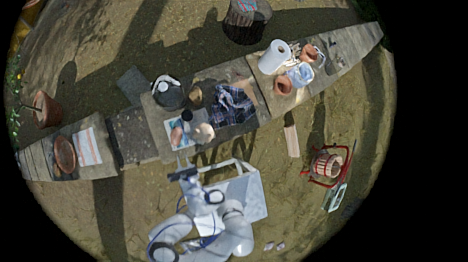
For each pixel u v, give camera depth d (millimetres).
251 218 706
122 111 998
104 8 2012
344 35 1071
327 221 1100
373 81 1659
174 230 394
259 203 734
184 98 776
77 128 870
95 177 790
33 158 757
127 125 957
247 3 1390
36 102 1244
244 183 773
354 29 1118
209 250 328
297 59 960
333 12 2062
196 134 722
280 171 1450
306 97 916
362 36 1106
